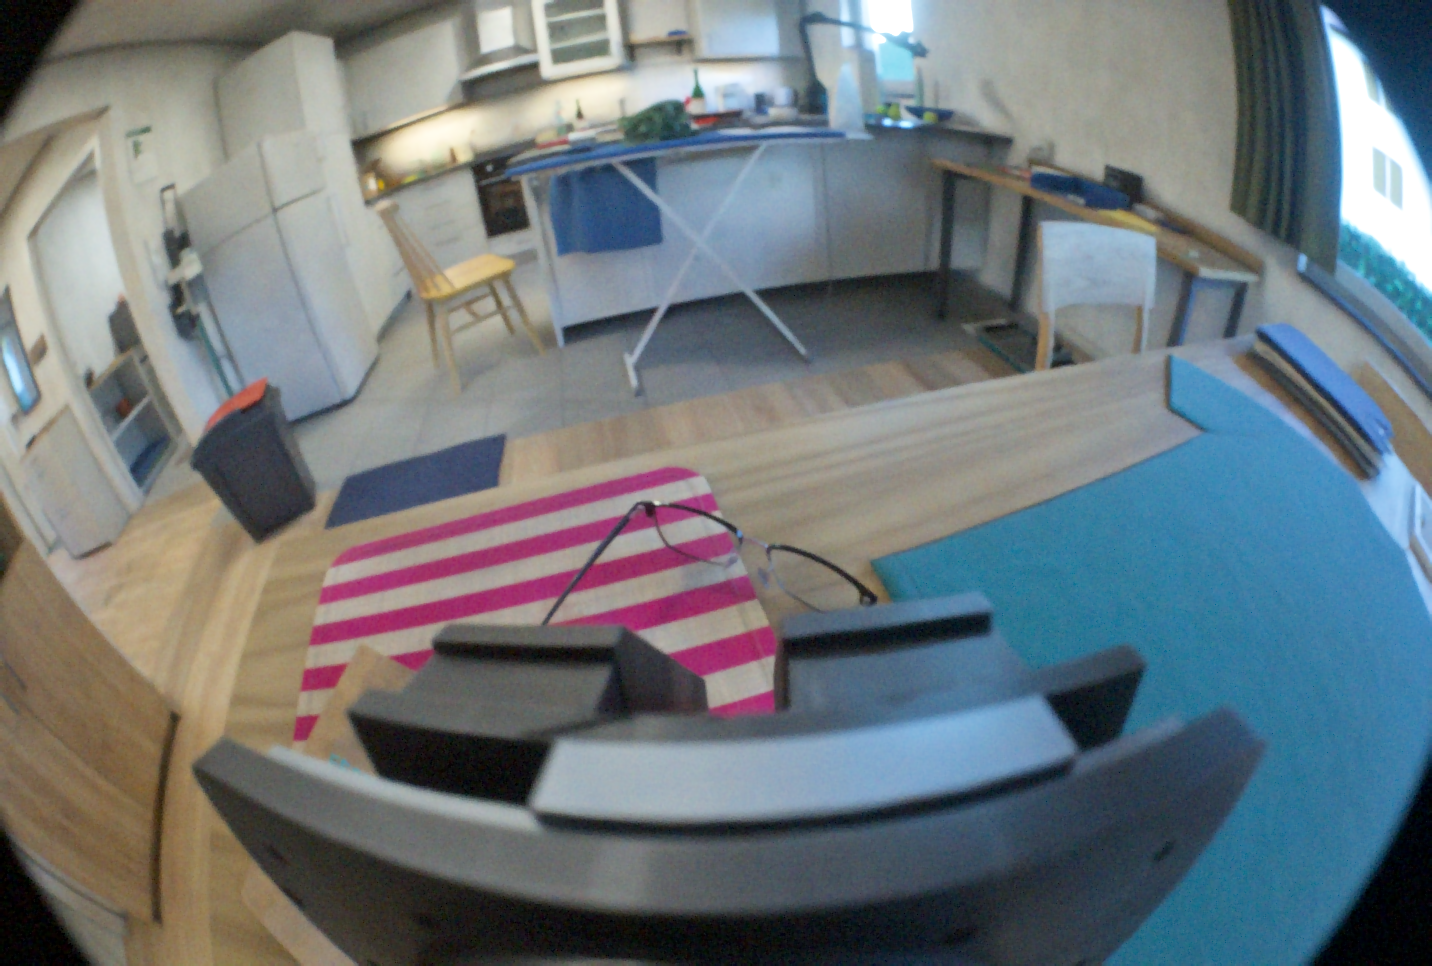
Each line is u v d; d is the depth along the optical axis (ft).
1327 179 1.151
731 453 1.308
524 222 11.156
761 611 0.935
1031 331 6.668
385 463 5.877
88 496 4.595
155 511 5.888
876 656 0.172
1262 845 0.285
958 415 1.341
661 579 1.015
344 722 0.705
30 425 3.489
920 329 7.086
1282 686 0.498
